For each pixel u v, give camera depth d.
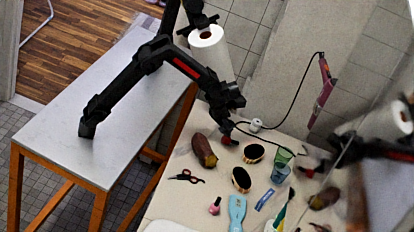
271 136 2.148
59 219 2.566
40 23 3.785
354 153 0.934
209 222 1.706
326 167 1.094
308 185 1.191
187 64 1.695
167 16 2.124
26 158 2.793
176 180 1.803
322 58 1.841
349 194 0.871
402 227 0.630
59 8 4.014
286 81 2.112
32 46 3.549
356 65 1.170
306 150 1.365
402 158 0.700
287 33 1.990
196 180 1.825
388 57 0.943
